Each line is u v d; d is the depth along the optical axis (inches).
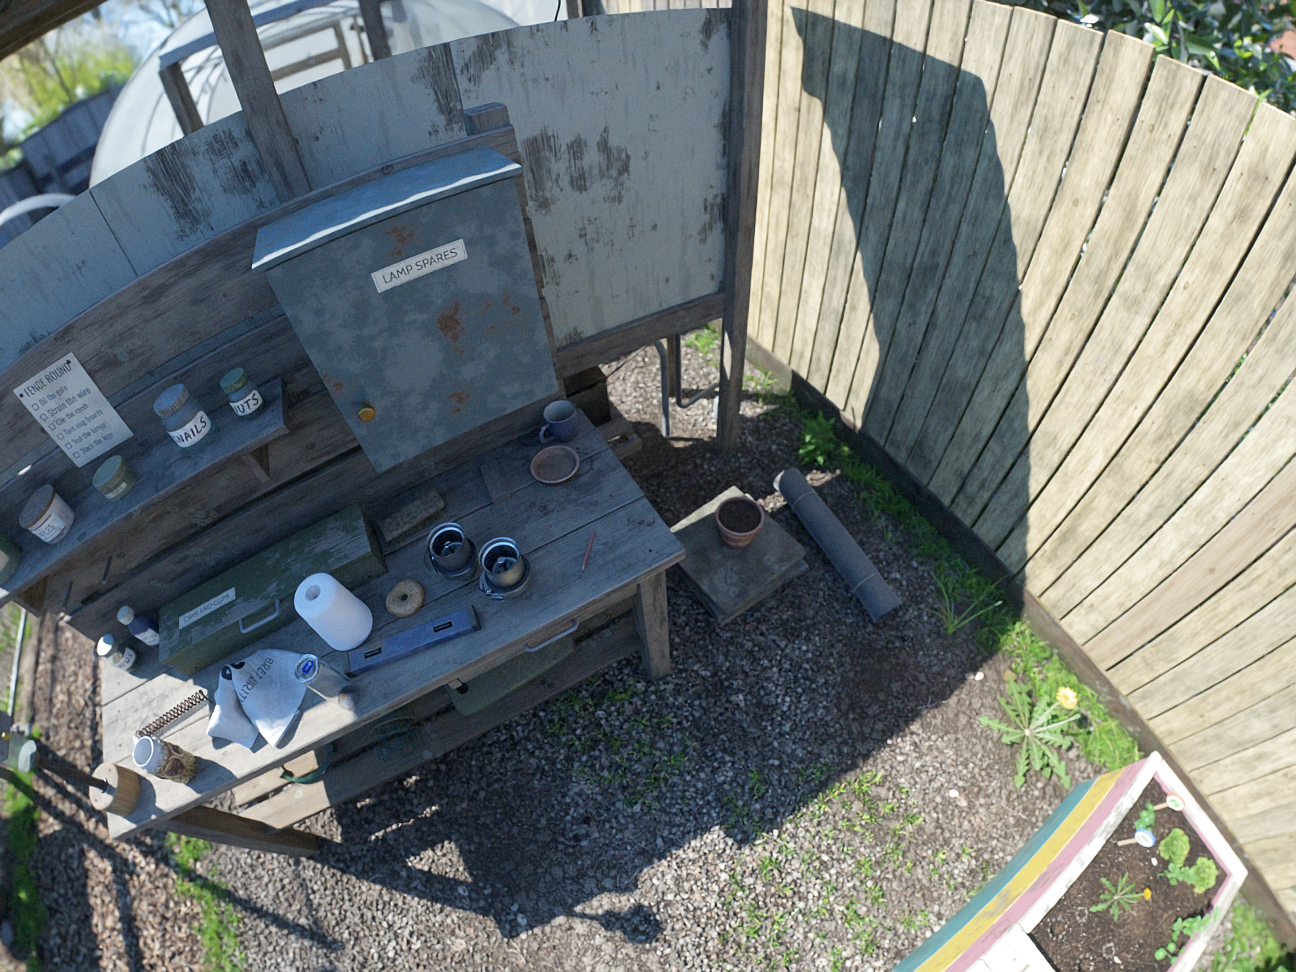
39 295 26.47
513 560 41.91
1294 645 33.47
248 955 46.66
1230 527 38.30
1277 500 32.68
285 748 35.53
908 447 80.21
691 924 52.04
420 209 26.96
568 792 61.98
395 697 38.34
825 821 58.28
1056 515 59.69
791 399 102.51
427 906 53.38
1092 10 47.34
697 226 60.34
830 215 71.09
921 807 58.27
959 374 65.00
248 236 27.54
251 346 32.55
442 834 58.97
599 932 51.96
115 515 28.10
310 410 38.95
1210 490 39.37
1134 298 39.67
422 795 61.58
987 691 66.38
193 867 52.81
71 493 29.30
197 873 52.65
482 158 29.88
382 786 62.06
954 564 78.78
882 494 86.69
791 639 73.09
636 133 48.01
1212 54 31.17
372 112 34.58
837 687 68.54
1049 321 50.34
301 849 53.03
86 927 43.82
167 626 37.62
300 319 27.32
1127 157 33.21
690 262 63.84
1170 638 48.70
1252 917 38.62
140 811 31.05
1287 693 34.80
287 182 32.86
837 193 67.68
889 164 57.72
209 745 35.19
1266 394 30.87
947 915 49.90
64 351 23.61
